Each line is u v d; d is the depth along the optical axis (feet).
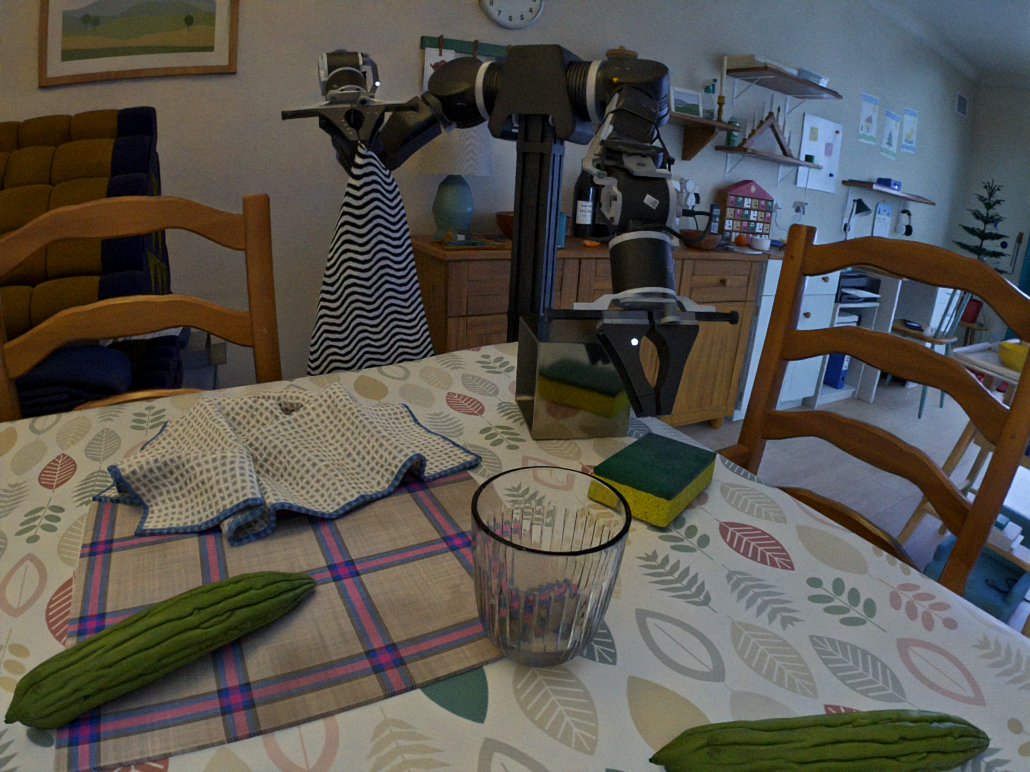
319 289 6.164
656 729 0.863
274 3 4.777
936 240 12.114
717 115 7.734
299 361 6.352
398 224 2.294
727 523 1.455
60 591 1.002
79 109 4.291
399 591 1.143
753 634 1.074
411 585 1.164
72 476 1.425
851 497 6.496
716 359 7.547
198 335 4.629
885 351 2.180
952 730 0.693
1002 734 0.758
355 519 1.370
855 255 2.243
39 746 0.661
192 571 1.121
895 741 0.684
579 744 0.835
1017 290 1.669
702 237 1.632
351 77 2.211
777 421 2.646
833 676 0.953
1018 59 8.898
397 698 0.902
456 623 1.069
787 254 2.477
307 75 5.232
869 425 2.281
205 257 5.453
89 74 4.158
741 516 1.484
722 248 7.182
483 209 6.705
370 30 5.323
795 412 2.578
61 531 1.188
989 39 8.470
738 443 2.805
